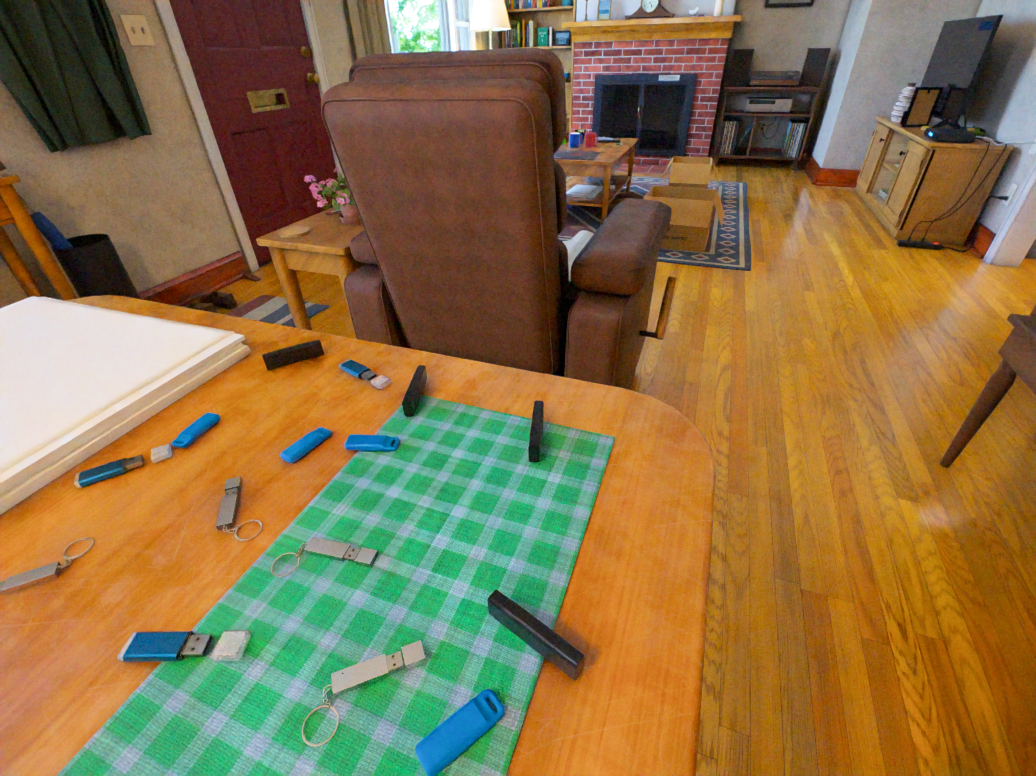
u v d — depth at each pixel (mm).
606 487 397
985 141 2718
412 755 245
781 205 3828
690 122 4906
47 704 269
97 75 1948
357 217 1649
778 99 4633
